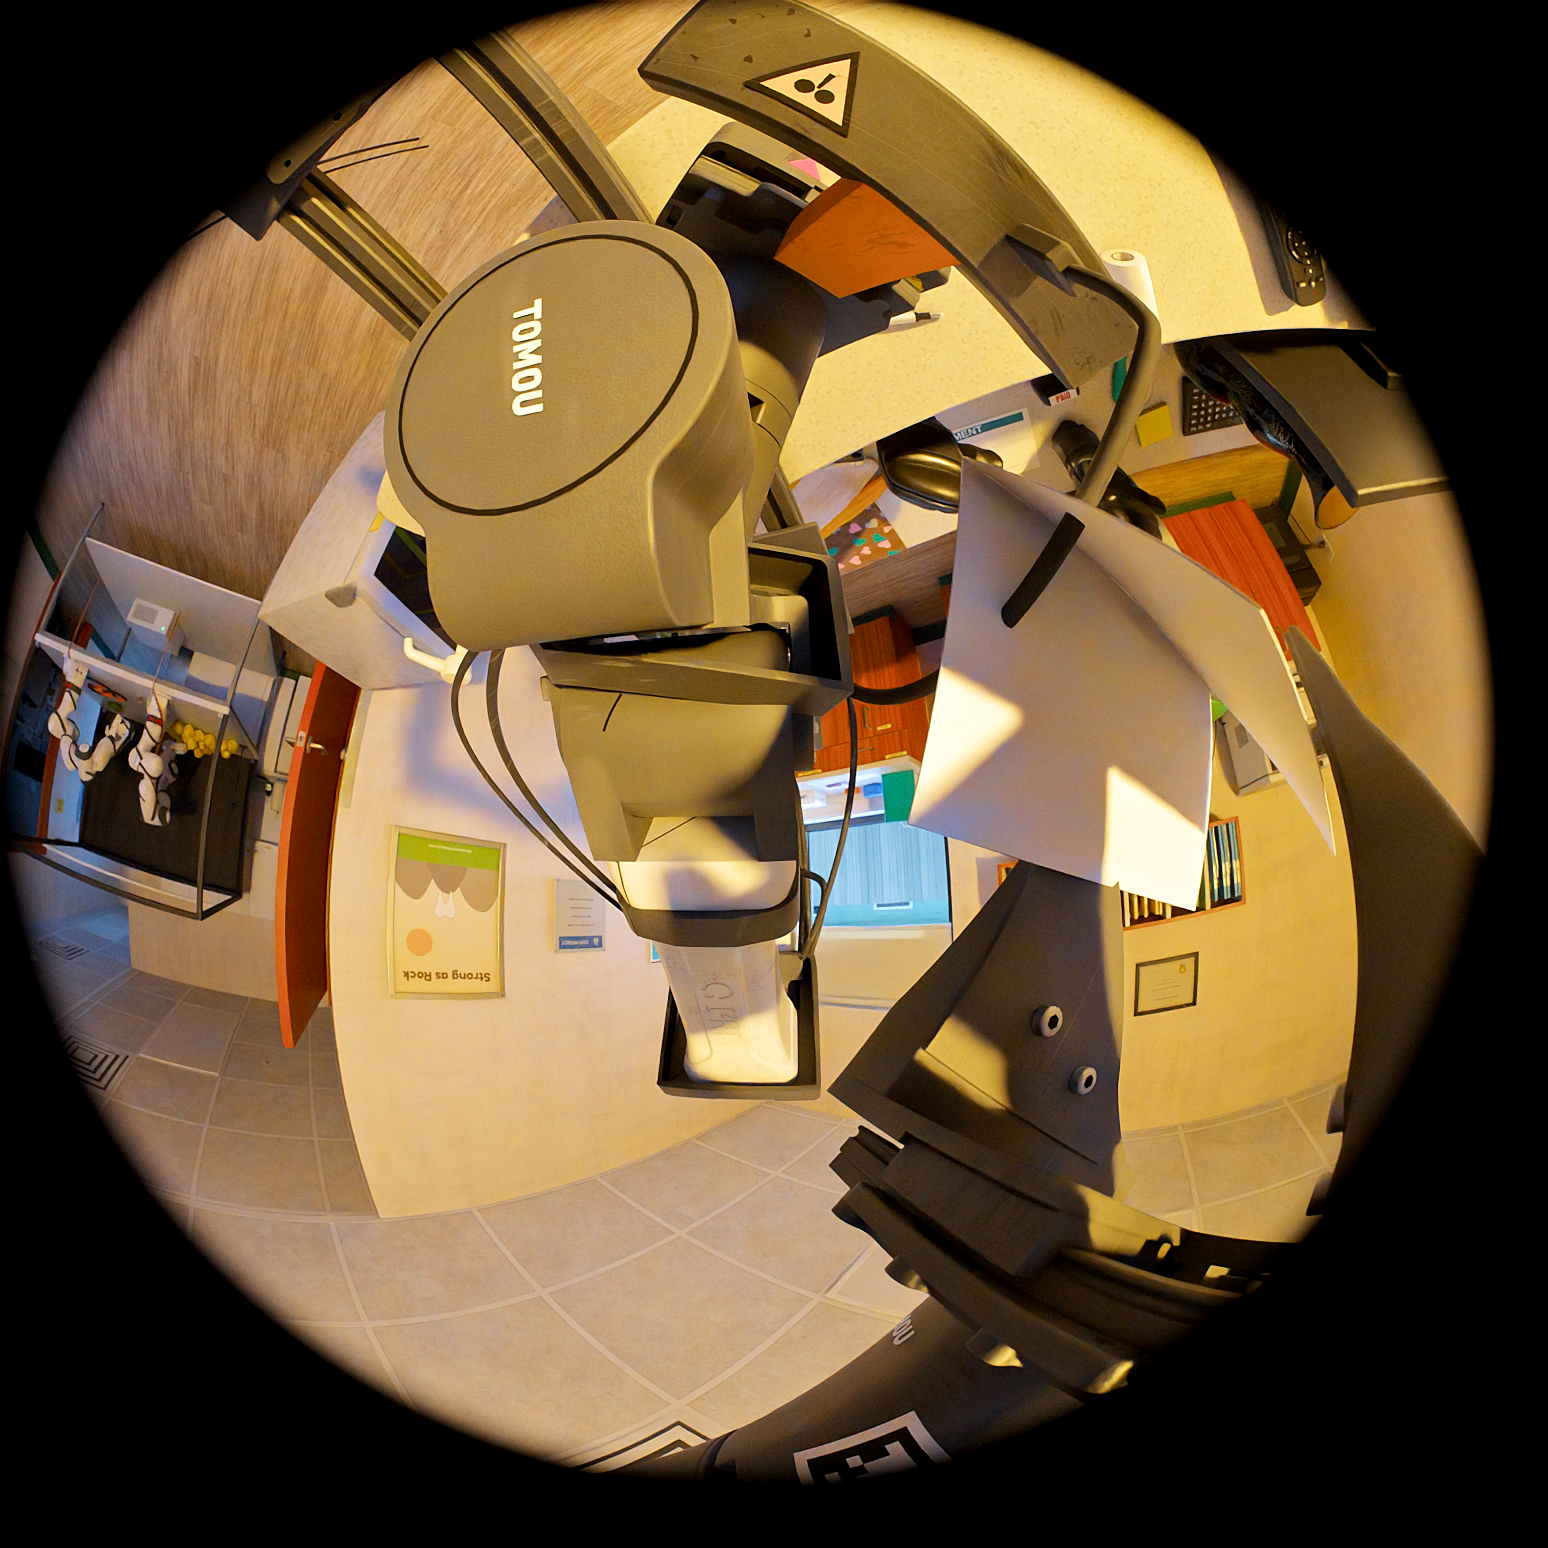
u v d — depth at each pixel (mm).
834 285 78
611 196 107
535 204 473
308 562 698
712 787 127
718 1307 608
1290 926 847
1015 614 70
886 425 294
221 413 564
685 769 125
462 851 1434
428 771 1398
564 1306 515
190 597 1110
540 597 53
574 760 127
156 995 846
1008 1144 53
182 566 1087
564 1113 1385
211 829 1576
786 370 104
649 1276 738
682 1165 1518
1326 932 677
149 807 829
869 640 2237
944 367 235
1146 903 1251
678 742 123
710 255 84
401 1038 1034
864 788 2372
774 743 121
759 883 142
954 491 416
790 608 122
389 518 336
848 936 2390
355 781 1168
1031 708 72
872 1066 65
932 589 2128
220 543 1118
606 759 126
